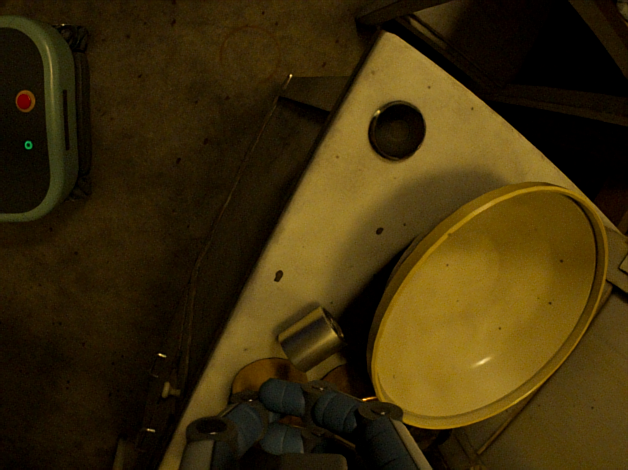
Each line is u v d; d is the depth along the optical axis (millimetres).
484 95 1016
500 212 294
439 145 288
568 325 317
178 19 882
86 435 1353
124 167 1001
